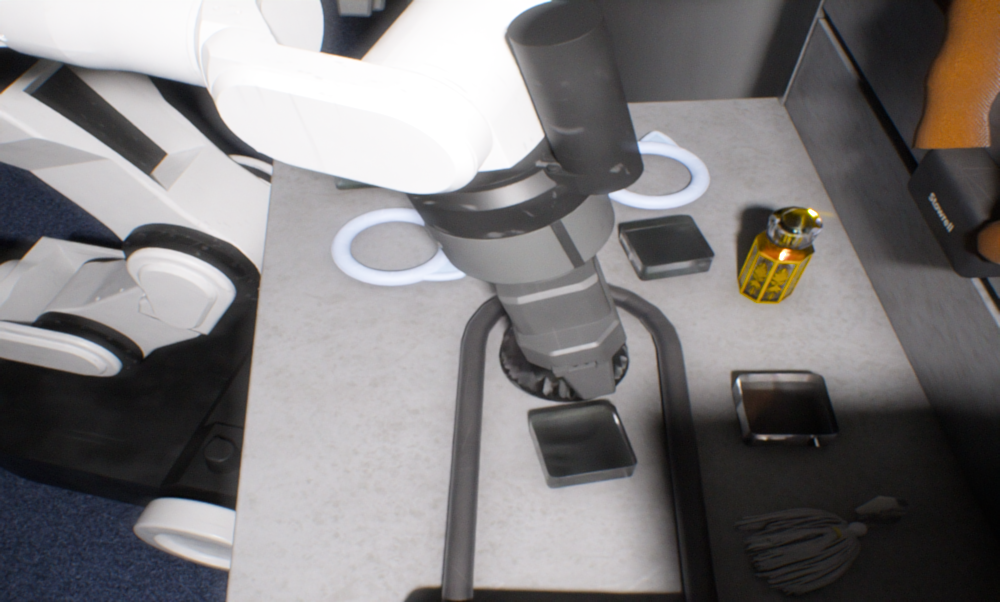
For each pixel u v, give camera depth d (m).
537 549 0.507
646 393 0.576
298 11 0.404
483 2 0.361
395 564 0.502
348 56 2.116
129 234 0.934
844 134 0.660
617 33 1.604
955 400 0.540
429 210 0.415
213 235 0.916
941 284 0.546
